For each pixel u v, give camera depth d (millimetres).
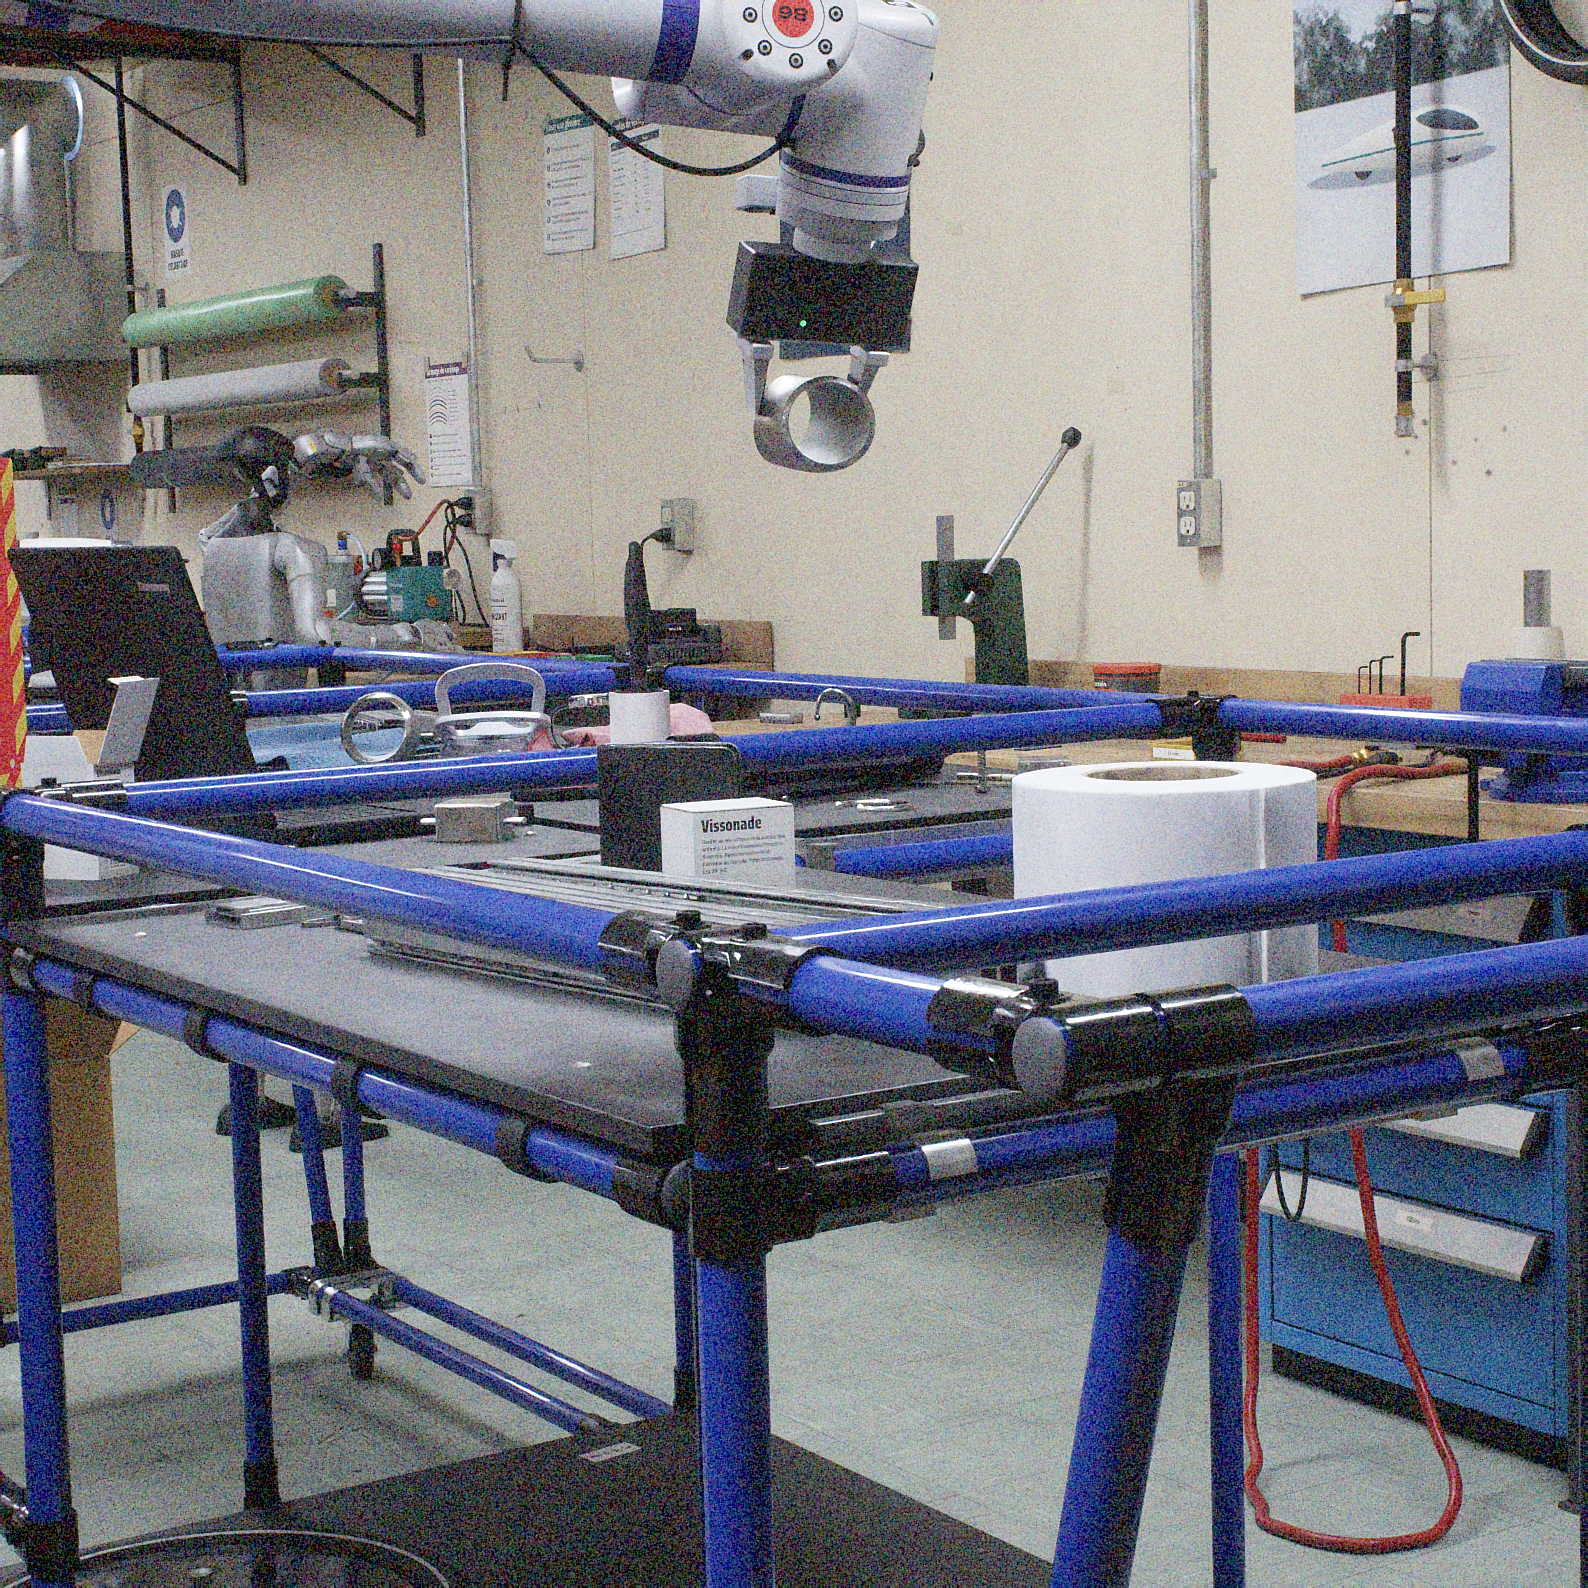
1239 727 2377
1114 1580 1028
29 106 8433
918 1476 3437
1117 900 1241
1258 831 1414
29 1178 1870
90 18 1857
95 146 8430
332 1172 5128
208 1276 4446
